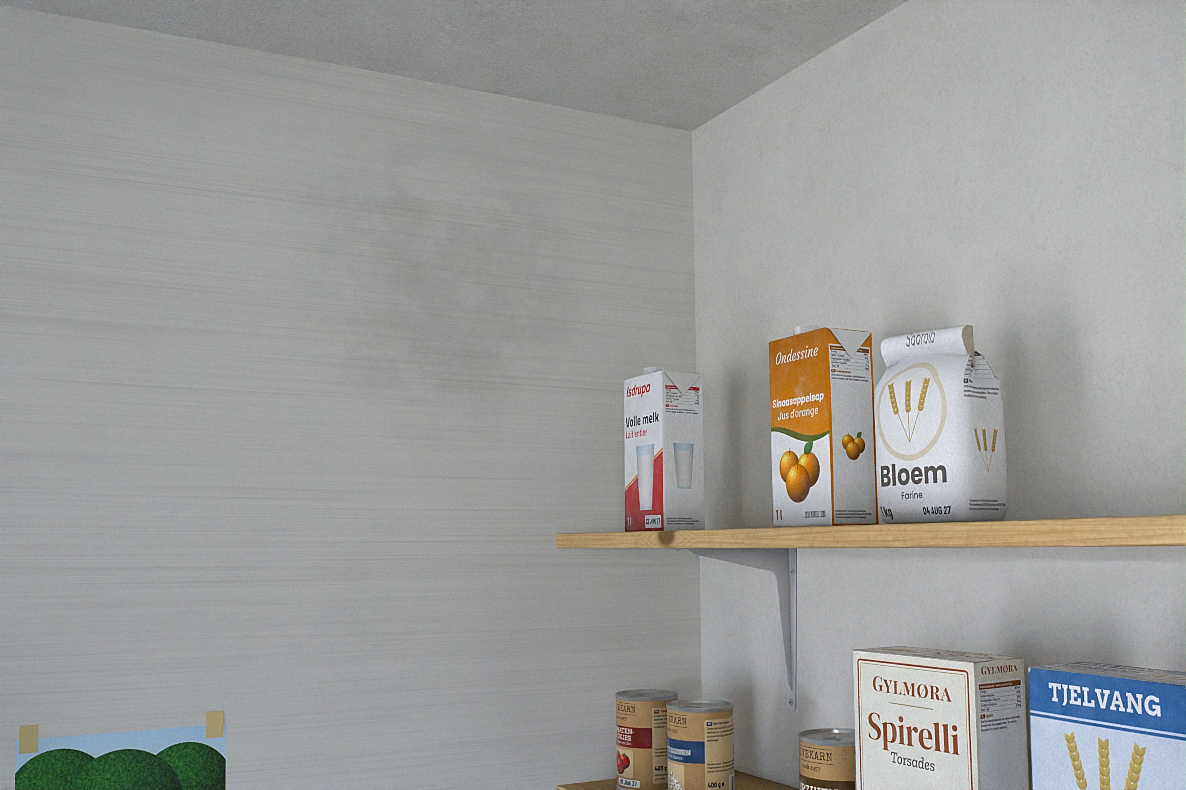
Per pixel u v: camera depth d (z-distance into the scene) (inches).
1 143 46.23
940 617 43.93
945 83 45.25
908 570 45.68
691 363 60.97
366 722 50.49
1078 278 38.93
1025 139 41.37
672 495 50.60
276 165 51.63
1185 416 34.94
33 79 47.10
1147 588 35.80
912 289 46.39
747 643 55.41
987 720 33.00
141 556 46.92
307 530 50.31
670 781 47.59
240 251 50.40
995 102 42.79
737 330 57.74
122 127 48.61
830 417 40.70
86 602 45.71
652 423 51.51
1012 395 41.33
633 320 59.59
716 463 58.80
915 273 46.28
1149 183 36.54
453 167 55.80
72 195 47.32
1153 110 36.51
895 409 37.15
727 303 58.70
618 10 48.39
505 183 57.03
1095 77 38.66
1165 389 35.64
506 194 56.99
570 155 59.01
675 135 62.30
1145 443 36.19
